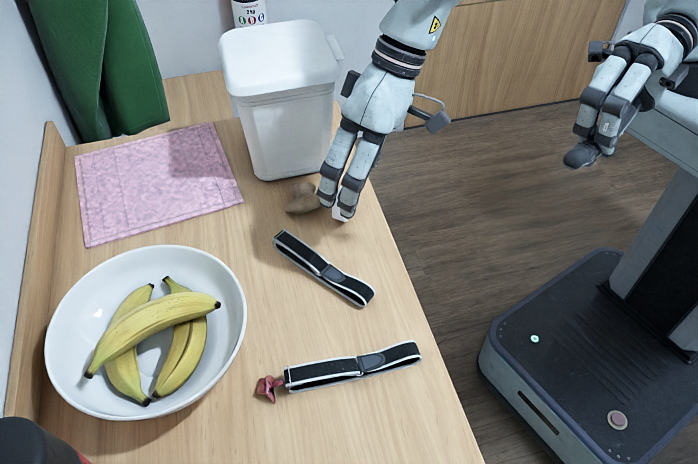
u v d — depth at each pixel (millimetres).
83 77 949
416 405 661
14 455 367
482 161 2248
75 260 806
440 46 2101
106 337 624
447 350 1697
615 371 1367
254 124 801
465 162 2245
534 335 1433
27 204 784
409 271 1893
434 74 2197
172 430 643
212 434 640
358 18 1923
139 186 899
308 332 727
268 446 631
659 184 2159
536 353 1402
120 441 634
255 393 672
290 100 782
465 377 1639
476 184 2163
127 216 857
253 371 691
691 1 661
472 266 1905
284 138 838
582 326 1450
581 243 1967
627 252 1420
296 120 816
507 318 1470
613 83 640
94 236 831
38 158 862
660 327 1413
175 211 863
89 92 969
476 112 2415
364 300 736
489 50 2175
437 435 638
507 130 2375
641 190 2138
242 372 690
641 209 2072
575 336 1431
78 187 899
